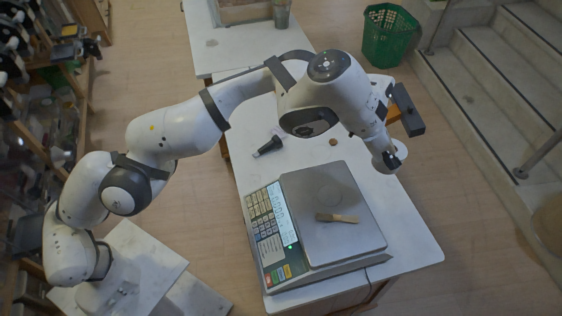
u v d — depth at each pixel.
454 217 1.976
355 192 0.970
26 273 1.325
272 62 0.613
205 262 1.808
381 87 0.598
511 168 1.988
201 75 1.563
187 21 1.876
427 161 2.253
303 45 1.710
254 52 1.672
